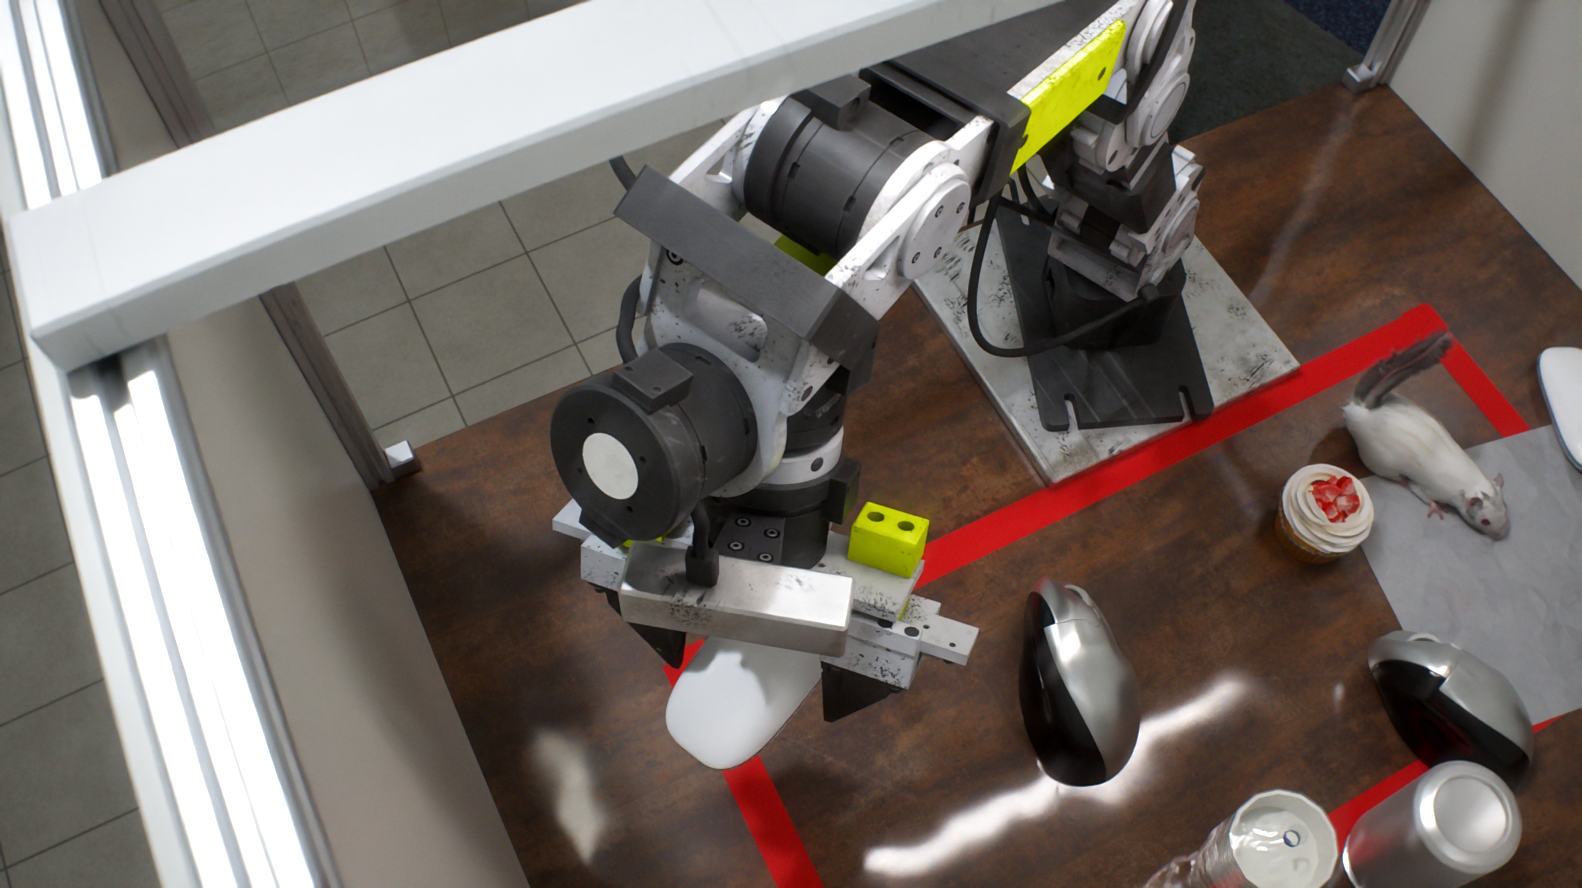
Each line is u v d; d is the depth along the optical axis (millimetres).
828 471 558
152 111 588
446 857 521
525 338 2022
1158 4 551
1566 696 871
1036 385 967
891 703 873
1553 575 916
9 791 1666
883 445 969
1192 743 859
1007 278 1027
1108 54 537
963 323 1006
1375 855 764
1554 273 1053
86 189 270
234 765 230
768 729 649
